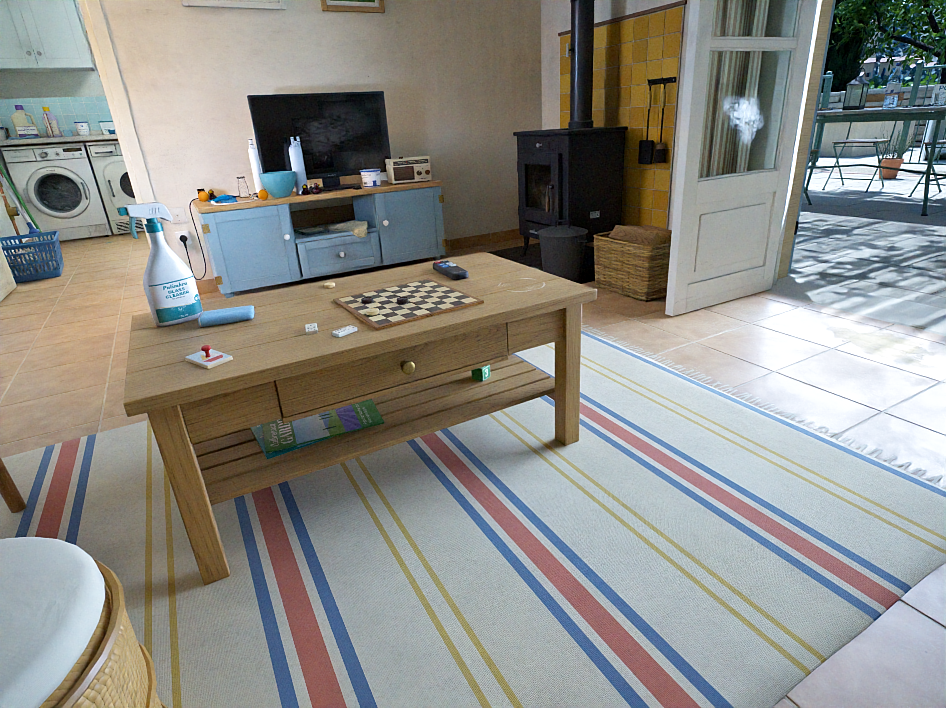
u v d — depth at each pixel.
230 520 1.278
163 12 2.666
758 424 1.533
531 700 0.844
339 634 0.973
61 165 4.889
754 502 1.234
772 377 1.799
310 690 0.879
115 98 2.669
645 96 3.009
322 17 3.004
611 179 3.104
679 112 2.857
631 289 2.617
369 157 3.142
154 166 2.842
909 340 2.009
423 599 1.034
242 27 2.840
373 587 1.068
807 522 1.166
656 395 1.722
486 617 0.989
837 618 0.947
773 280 2.671
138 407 0.909
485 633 0.958
